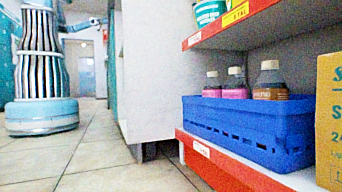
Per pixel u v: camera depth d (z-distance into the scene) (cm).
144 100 67.0
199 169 55.2
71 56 836.9
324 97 24.5
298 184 26.6
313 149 32.2
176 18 70.7
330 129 23.9
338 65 22.8
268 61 37.7
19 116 110.3
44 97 120.8
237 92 46.5
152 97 68.1
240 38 56.4
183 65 72.4
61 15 152.0
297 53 56.1
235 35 53.1
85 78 1012.6
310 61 52.6
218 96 57.9
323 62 24.5
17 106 110.4
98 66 595.5
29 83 117.6
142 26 65.9
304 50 54.1
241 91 46.3
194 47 67.4
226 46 66.9
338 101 22.9
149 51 67.1
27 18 119.5
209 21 56.7
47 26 126.1
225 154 38.8
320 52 50.0
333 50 47.0
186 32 72.5
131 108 65.3
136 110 66.0
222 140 43.6
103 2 515.9
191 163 60.5
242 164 33.7
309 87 53.2
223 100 42.2
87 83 1017.2
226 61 80.2
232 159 36.4
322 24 44.9
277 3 33.2
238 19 38.5
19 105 110.7
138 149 67.8
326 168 24.6
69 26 154.8
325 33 48.6
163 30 68.9
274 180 27.3
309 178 28.2
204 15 57.1
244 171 33.2
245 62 75.9
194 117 56.7
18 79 116.2
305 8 35.5
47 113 115.4
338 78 22.9
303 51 54.4
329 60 23.8
